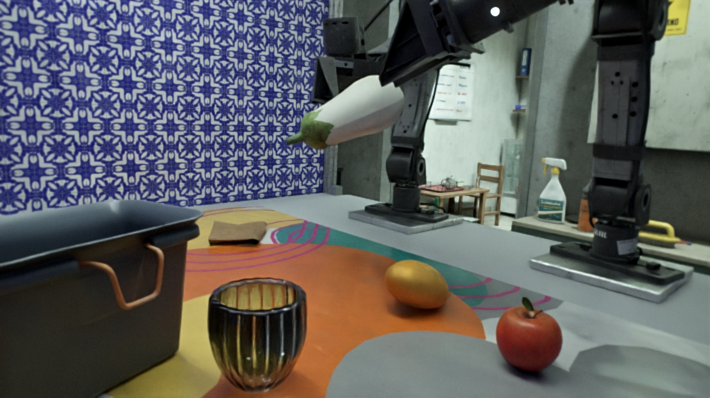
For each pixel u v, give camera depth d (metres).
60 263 0.321
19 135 0.902
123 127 1.027
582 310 0.611
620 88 0.672
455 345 0.502
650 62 0.668
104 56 0.980
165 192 1.113
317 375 0.434
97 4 0.957
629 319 0.591
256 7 1.197
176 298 0.441
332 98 0.658
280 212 1.133
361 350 0.483
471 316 0.579
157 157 1.087
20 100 0.895
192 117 1.129
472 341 0.513
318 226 1.008
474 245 0.911
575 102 2.074
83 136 0.977
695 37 1.598
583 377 0.449
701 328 0.573
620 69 0.664
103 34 0.973
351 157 3.197
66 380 0.354
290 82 1.302
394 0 2.835
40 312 0.325
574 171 2.103
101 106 0.991
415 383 0.427
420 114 1.042
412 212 1.064
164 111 1.082
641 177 0.730
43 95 0.919
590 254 0.775
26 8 0.879
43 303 0.325
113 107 1.007
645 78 0.647
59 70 0.930
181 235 0.416
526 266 0.792
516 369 0.459
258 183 1.283
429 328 0.541
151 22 1.033
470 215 5.581
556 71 2.124
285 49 1.275
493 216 5.748
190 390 0.402
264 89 1.250
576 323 0.571
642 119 0.682
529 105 2.226
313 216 1.108
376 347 0.491
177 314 0.446
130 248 0.379
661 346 0.519
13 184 0.908
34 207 0.938
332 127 0.588
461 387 0.424
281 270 0.718
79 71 0.954
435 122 4.880
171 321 0.441
